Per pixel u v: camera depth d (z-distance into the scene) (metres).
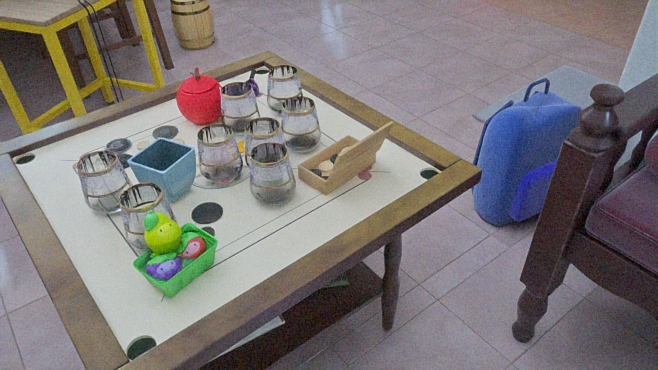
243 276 0.809
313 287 0.793
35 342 1.291
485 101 2.161
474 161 1.580
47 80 2.411
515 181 1.434
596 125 0.851
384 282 1.183
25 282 1.446
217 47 2.655
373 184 0.980
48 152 1.091
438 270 1.442
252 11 3.043
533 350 1.238
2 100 2.271
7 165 1.031
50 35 1.500
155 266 0.755
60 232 0.898
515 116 1.355
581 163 0.897
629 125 0.894
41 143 1.103
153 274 0.758
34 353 1.267
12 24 1.523
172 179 0.903
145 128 1.156
